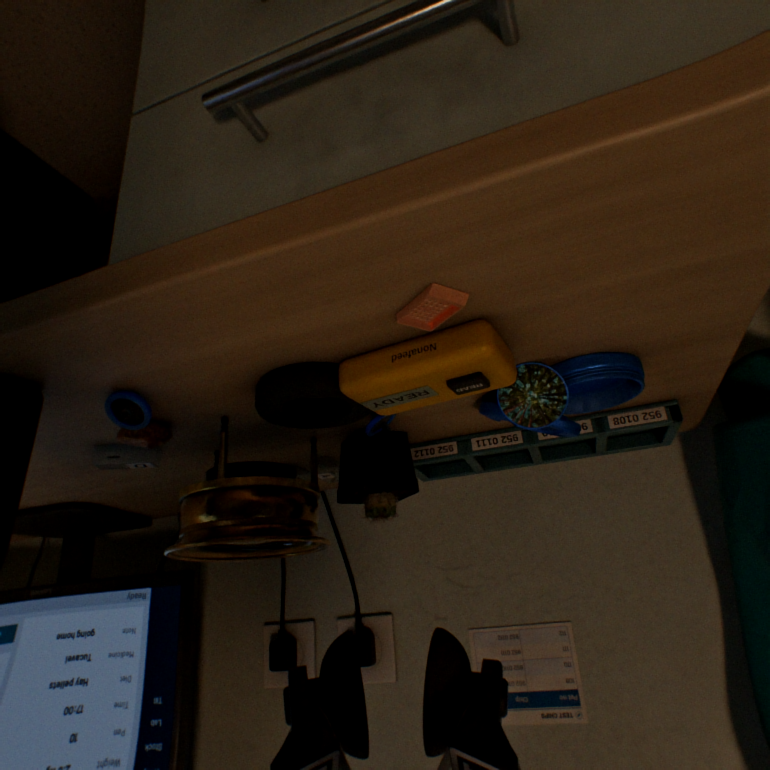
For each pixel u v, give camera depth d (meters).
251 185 0.334
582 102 0.244
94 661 0.726
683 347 0.435
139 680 0.698
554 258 0.307
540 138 0.245
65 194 1.139
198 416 0.490
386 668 0.719
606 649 0.647
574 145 0.237
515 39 0.295
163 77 0.413
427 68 0.315
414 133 0.301
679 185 0.260
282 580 0.794
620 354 0.431
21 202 1.035
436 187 0.257
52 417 0.465
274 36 0.380
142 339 0.355
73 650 0.740
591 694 0.637
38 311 0.334
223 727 0.778
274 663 0.750
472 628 0.707
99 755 0.679
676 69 0.233
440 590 0.738
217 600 0.851
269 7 0.394
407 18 0.279
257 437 0.558
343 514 0.825
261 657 0.794
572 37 0.285
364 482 0.530
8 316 0.343
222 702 0.792
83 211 1.177
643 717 0.612
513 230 0.281
